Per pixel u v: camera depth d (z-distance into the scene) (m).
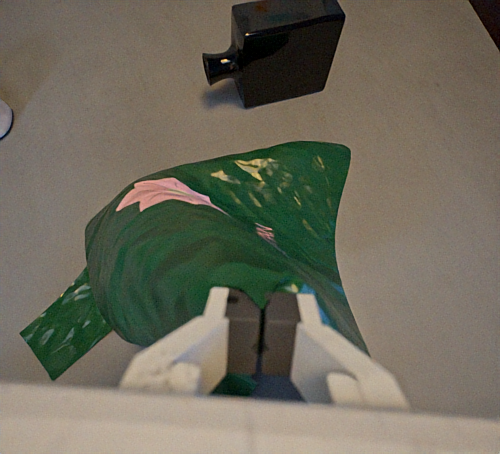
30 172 0.353
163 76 0.407
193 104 0.391
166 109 0.388
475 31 0.447
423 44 0.437
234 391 0.260
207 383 0.075
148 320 0.152
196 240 0.129
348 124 0.384
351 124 0.384
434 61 0.425
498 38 1.720
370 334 0.297
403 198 0.349
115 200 0.254
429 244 0.330
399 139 0.378
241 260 0.108
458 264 0.323
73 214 0.335
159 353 0.062
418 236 0.333
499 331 0.300
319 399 0.071
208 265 0.107
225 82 0.405
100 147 0.366
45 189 0.345
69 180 0.350
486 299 0.310
